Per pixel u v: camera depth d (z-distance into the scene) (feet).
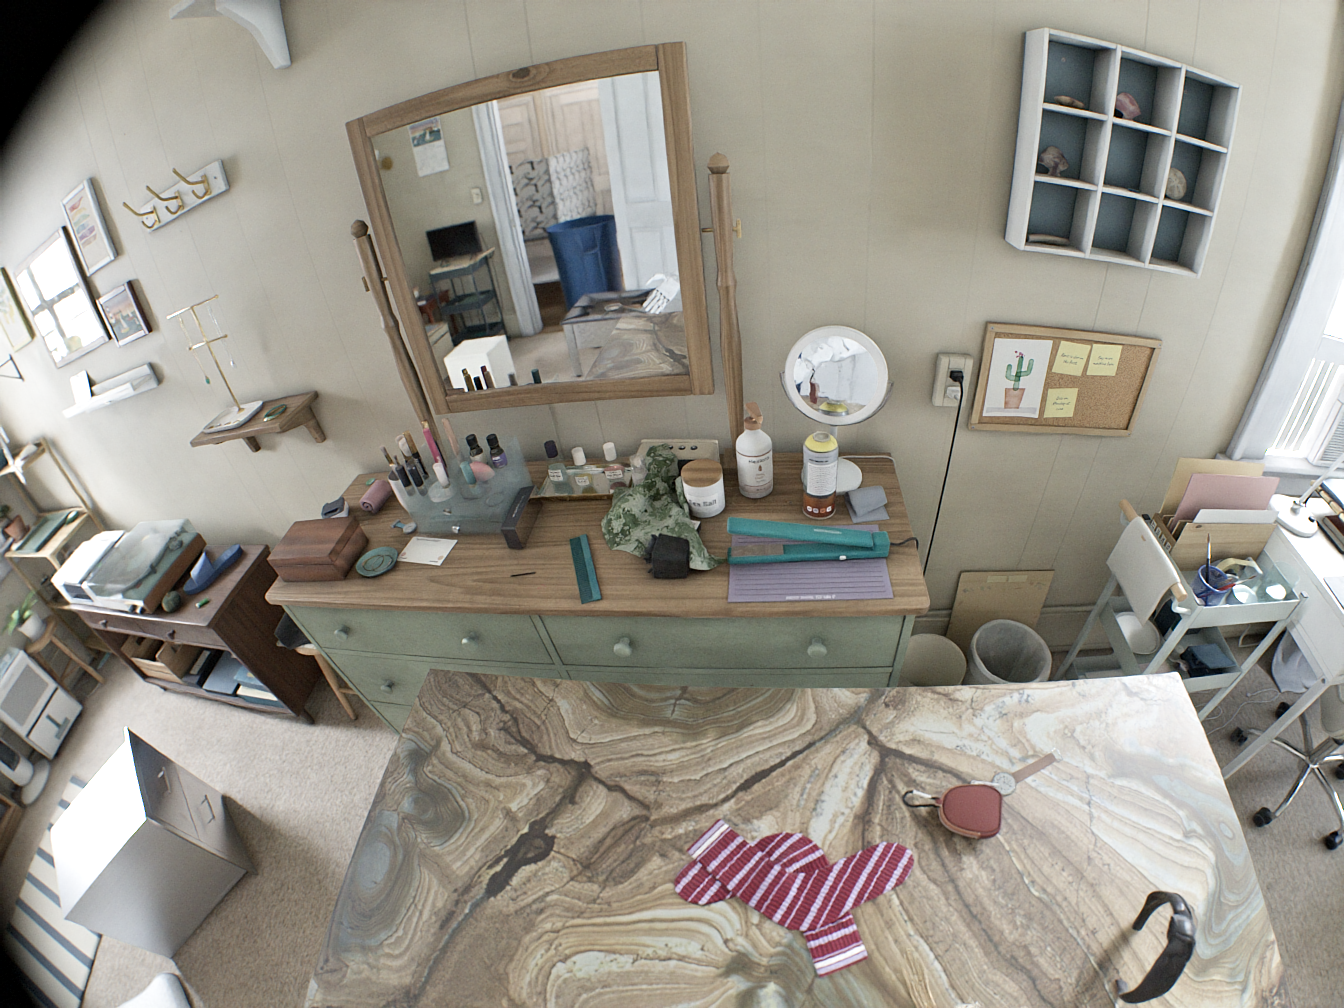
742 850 2.303
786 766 2.635
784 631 3.255
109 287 2.824
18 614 4.042
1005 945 1.907
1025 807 2.370
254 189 2.607
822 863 2.253
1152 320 3.284
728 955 1.976
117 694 5.357
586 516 3.683
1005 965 1.843
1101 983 1.705
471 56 2.285
